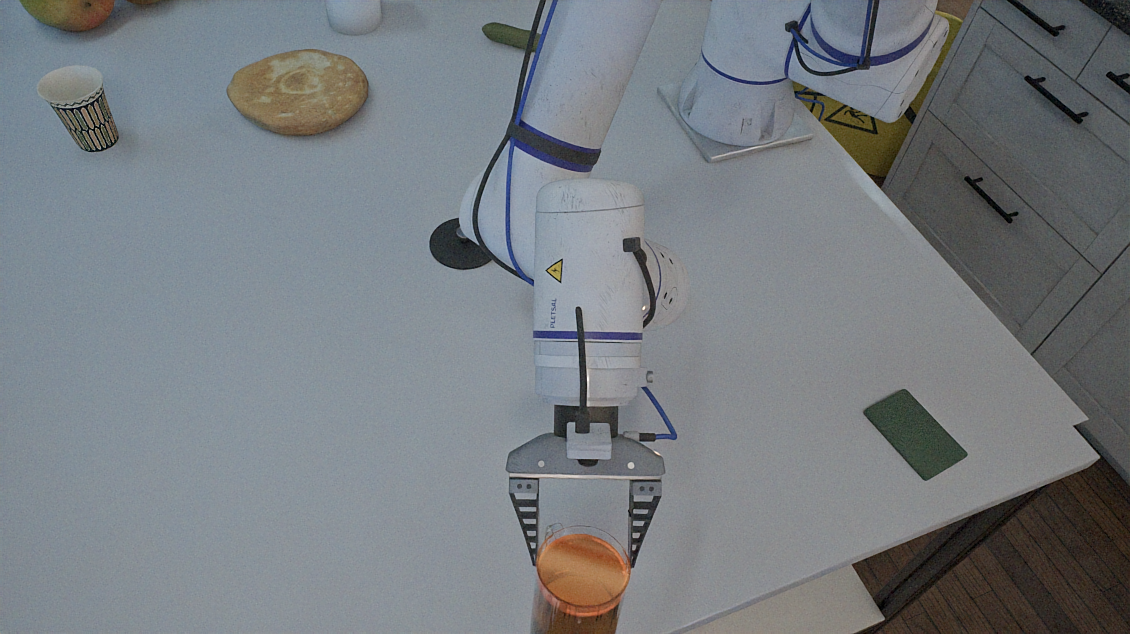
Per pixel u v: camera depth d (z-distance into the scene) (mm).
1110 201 1732
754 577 904
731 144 1346
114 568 870
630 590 887
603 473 711
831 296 1170
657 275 770
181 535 897
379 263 1160
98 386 1008
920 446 1014
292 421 993
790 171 1336
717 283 1173
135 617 840
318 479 947
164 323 1074
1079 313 1865
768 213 1271
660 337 1106
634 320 707
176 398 1004
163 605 849
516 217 846
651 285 725
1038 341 1993
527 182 832
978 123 1999
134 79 1388
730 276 1183
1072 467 1016
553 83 794
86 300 1090
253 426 986
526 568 895
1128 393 1812
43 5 1381
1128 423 1832
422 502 937
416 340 1080
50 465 940
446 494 945
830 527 946
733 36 1229
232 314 1089
